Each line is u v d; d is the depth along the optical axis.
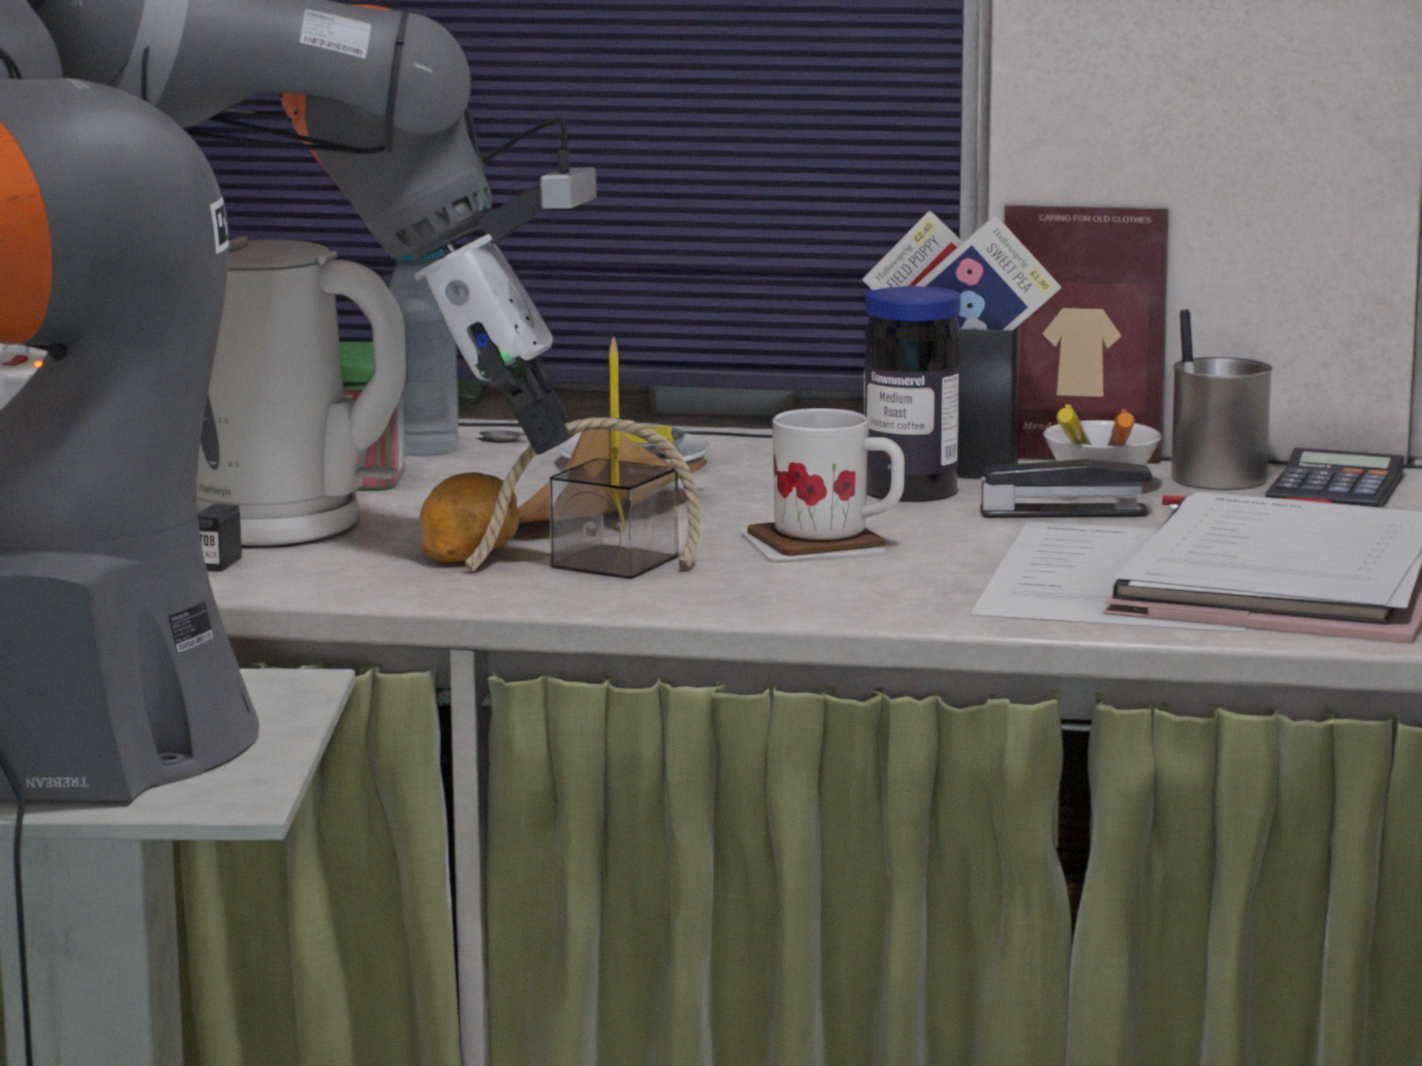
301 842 2.524
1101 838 2.412
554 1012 2.528
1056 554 2.628
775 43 2.974
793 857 2.456
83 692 2.008
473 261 2.514
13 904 2.137
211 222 2.065
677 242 3.038
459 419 3.139
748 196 3.012
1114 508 2.755
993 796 2.429
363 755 2.505
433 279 2.521
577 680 2.509
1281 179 2.887
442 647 2.477
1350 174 2.875
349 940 2.573
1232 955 2.411
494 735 2.495
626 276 3.058
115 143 2.011
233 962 2.587
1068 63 2.894
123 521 2.051
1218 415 2.826
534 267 3.075
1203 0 2.860
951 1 2.936
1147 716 2.383
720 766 2.468
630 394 3.250
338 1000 2.571
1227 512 2.668
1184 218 2.911
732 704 2.434
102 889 2.133
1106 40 2.883
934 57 2.952
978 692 2.455
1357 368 2.917
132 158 2.015
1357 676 2.354
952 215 2.983
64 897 2.135
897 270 2.878
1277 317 2.918
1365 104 2.858
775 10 2.966
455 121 2.489
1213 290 2.923
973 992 2.499
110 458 2.046
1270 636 2.396
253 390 2.631
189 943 2.568
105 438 2.047
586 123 3.023
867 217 3.001
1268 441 2.867
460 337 2.519
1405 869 2.394
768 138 2.994
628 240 3.046
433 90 2.467
